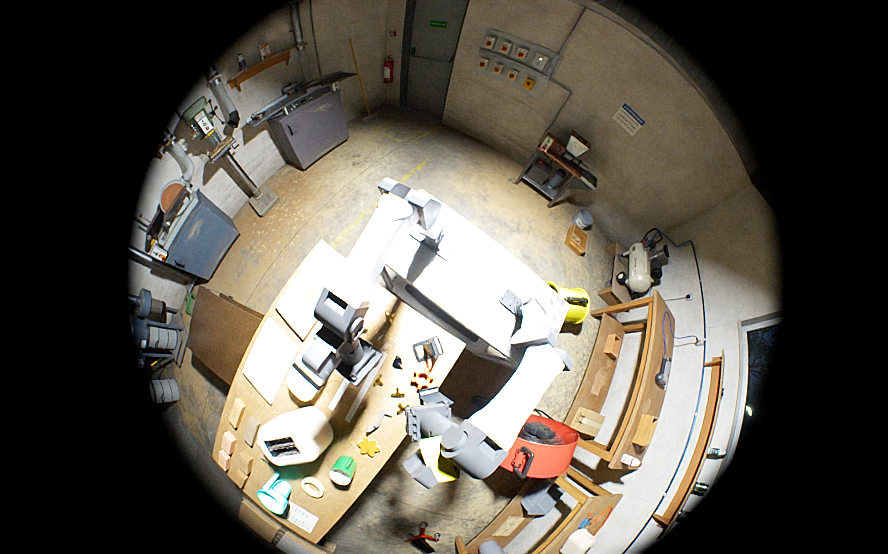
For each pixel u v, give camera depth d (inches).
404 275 26.33
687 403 22.39
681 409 23.27
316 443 13.40
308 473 14.16
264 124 38.07
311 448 12.35
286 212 57.80
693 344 30.56
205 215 27.50
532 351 11.87
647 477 17.69
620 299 68.67
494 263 29.89
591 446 33.14
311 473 14.34
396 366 23.06
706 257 34.26
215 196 34.85
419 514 35.17
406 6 25.93
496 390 56.52
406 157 77.74
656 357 34.12
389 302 25.72
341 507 13.01
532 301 22.48
